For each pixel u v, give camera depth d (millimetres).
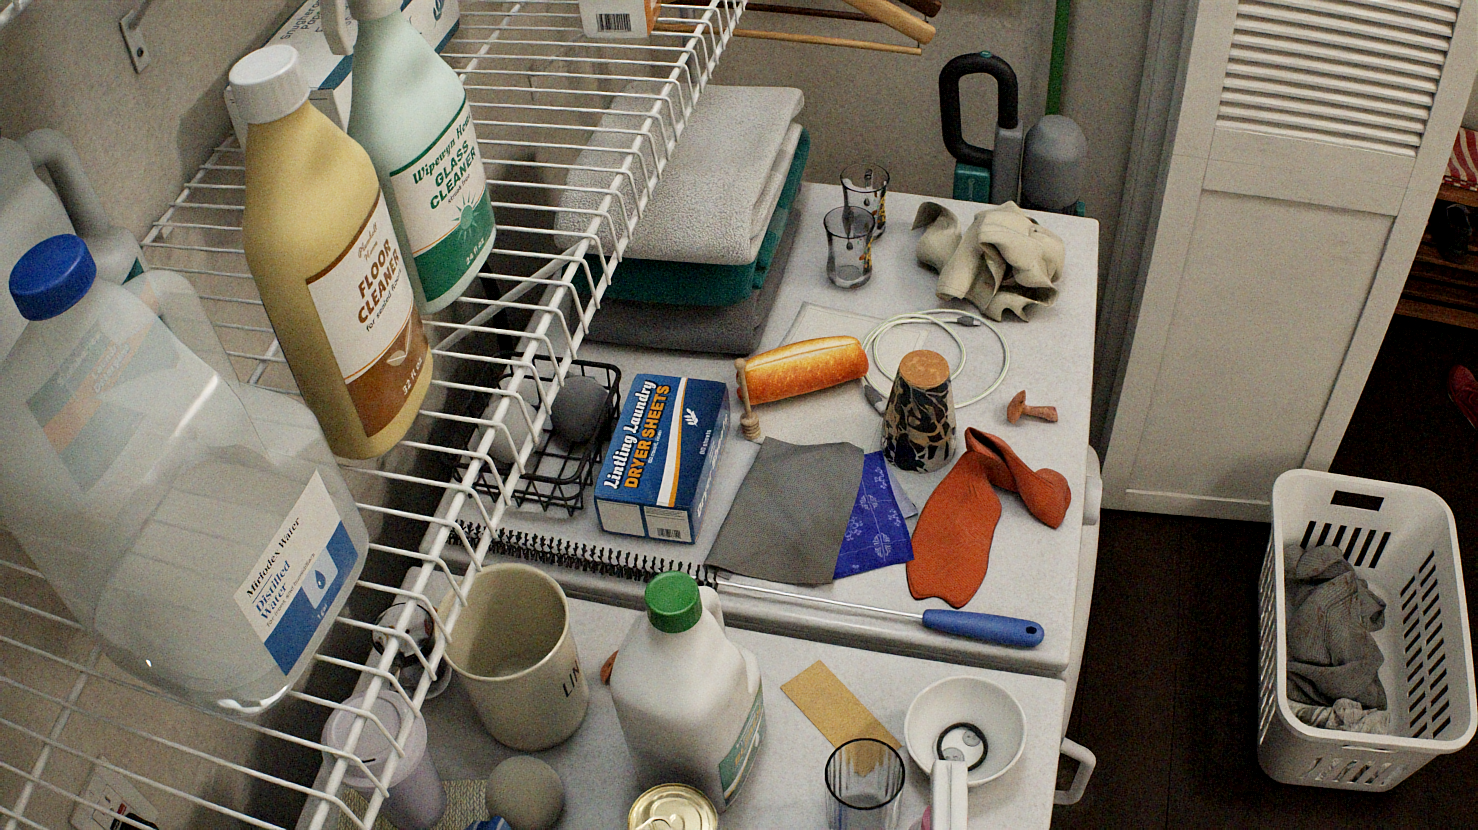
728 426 1334
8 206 579
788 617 1179
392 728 944
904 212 1576
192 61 904
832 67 2052
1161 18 1754
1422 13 1494
